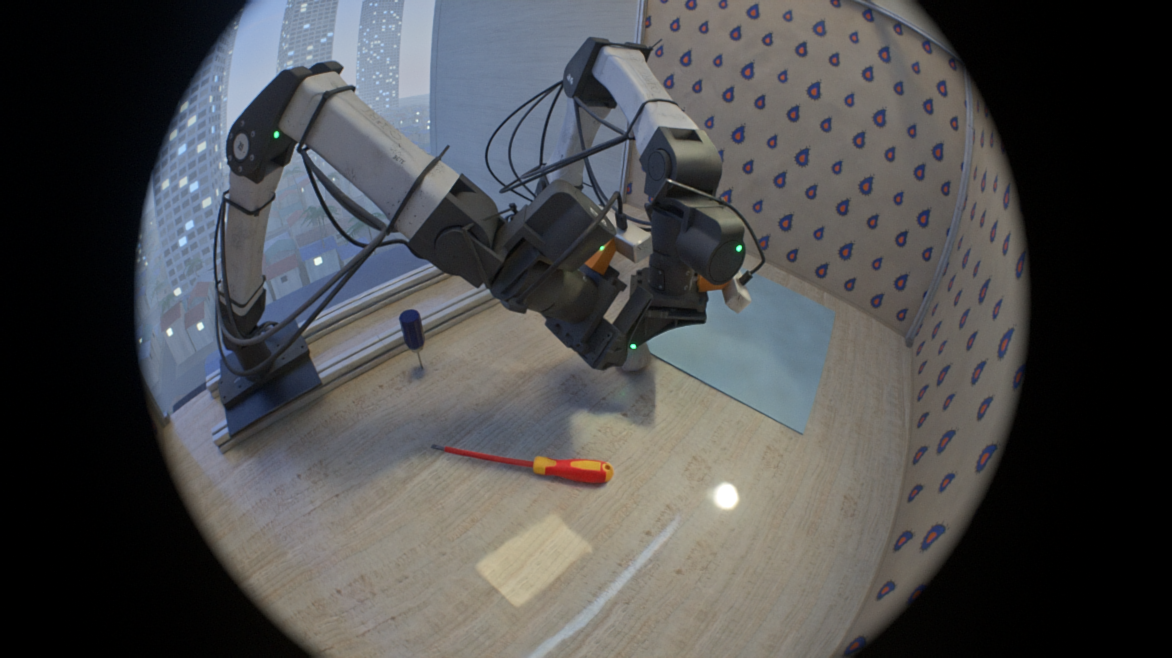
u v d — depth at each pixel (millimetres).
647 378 556
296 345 466
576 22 1297
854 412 498
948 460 243
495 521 355
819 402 521
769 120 750
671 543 344
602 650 235
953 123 386
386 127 272
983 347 256
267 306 1852
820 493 381
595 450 447
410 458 404
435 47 1966
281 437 375
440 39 1902
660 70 875
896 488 357
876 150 591
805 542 324
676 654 225
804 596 258
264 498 287
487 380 528
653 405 514
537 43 1473
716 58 760
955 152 417
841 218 722
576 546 339
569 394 521
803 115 685
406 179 277
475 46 1734
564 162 493
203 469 258
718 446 457
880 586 206
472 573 298
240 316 324
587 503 385
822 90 622
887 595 171
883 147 574
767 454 443
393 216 281
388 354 532
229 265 293
